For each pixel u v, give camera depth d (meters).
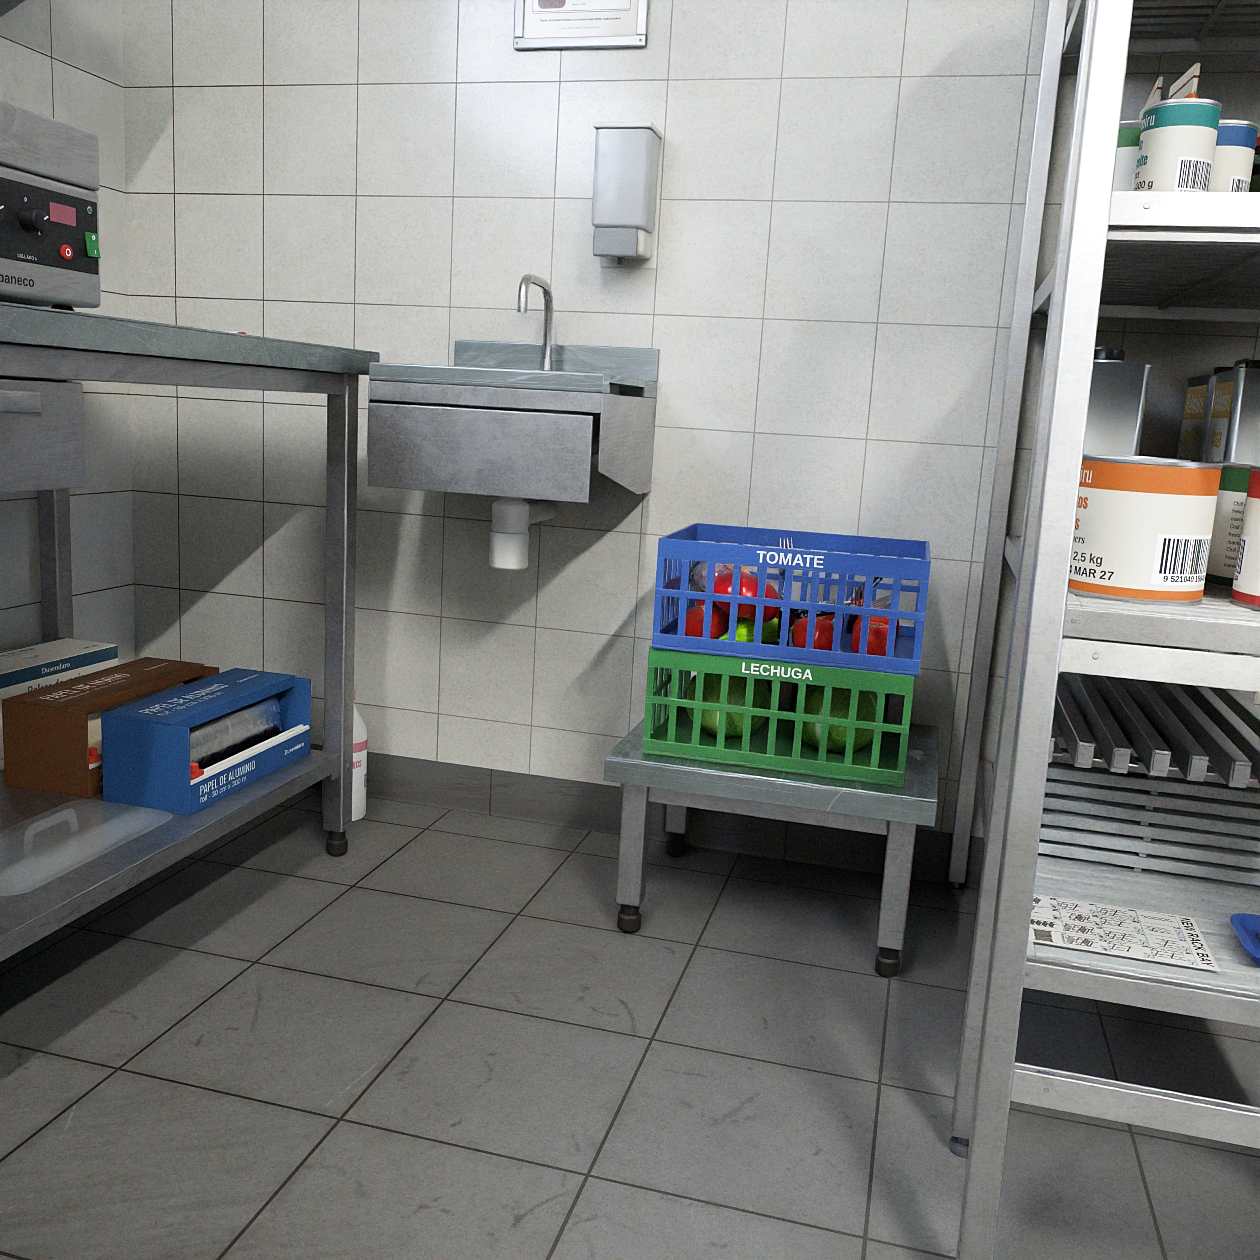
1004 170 1.941
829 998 1.710
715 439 2.139
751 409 2.114
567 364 2.178
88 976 1.650
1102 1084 1.076
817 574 1.719
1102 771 1.579
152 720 1.726
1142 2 1.667
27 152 1.385
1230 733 1.555
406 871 2.079
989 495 2.032
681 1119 1.396
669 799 1.830
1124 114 1.882
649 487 2.171
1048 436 1.065
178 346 1.481
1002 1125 1.079
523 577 2.281
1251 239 1.129
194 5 2.264
